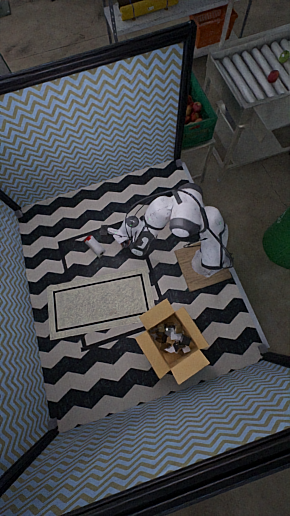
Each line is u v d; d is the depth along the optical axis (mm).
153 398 1233
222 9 3087
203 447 640
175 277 1430
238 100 1806
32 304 1433
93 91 1071
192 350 1223
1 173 1329
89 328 1363
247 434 630
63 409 1243
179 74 1127
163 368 1100
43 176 1454
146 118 1300
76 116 1157
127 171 1668
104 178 1658
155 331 1303
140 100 1187
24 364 1168
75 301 1418
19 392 1065
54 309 1411
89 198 1644
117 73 1033
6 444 901
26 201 1615
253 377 1045
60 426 1219
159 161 1677
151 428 880
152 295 1401
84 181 1619
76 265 1494
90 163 1481
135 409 1173
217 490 475
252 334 1301
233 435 647
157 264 1463
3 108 1017
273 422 644
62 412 1238
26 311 1350
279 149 2478
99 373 1287
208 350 1290
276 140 2516
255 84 1894
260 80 1926
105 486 620
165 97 1217
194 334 1132
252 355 1267
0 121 1063
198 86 1976
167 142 1526
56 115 1120
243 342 1291
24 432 1015
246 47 2011
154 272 1448
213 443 642
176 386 1244
